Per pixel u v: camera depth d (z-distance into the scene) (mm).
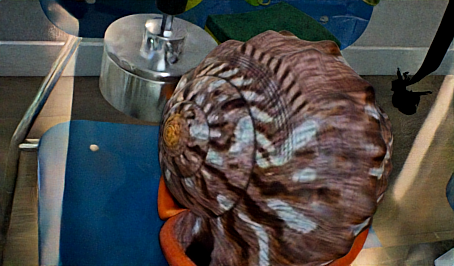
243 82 339
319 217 333
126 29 454
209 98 338
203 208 354
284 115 329
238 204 342
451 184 447
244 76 340
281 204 333
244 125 331
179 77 426
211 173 336
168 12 428
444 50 503
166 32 440
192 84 352
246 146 331
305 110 328
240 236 350
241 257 350
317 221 334
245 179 334
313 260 350
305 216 334
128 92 435
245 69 343
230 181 335
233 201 342
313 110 328
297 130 327
